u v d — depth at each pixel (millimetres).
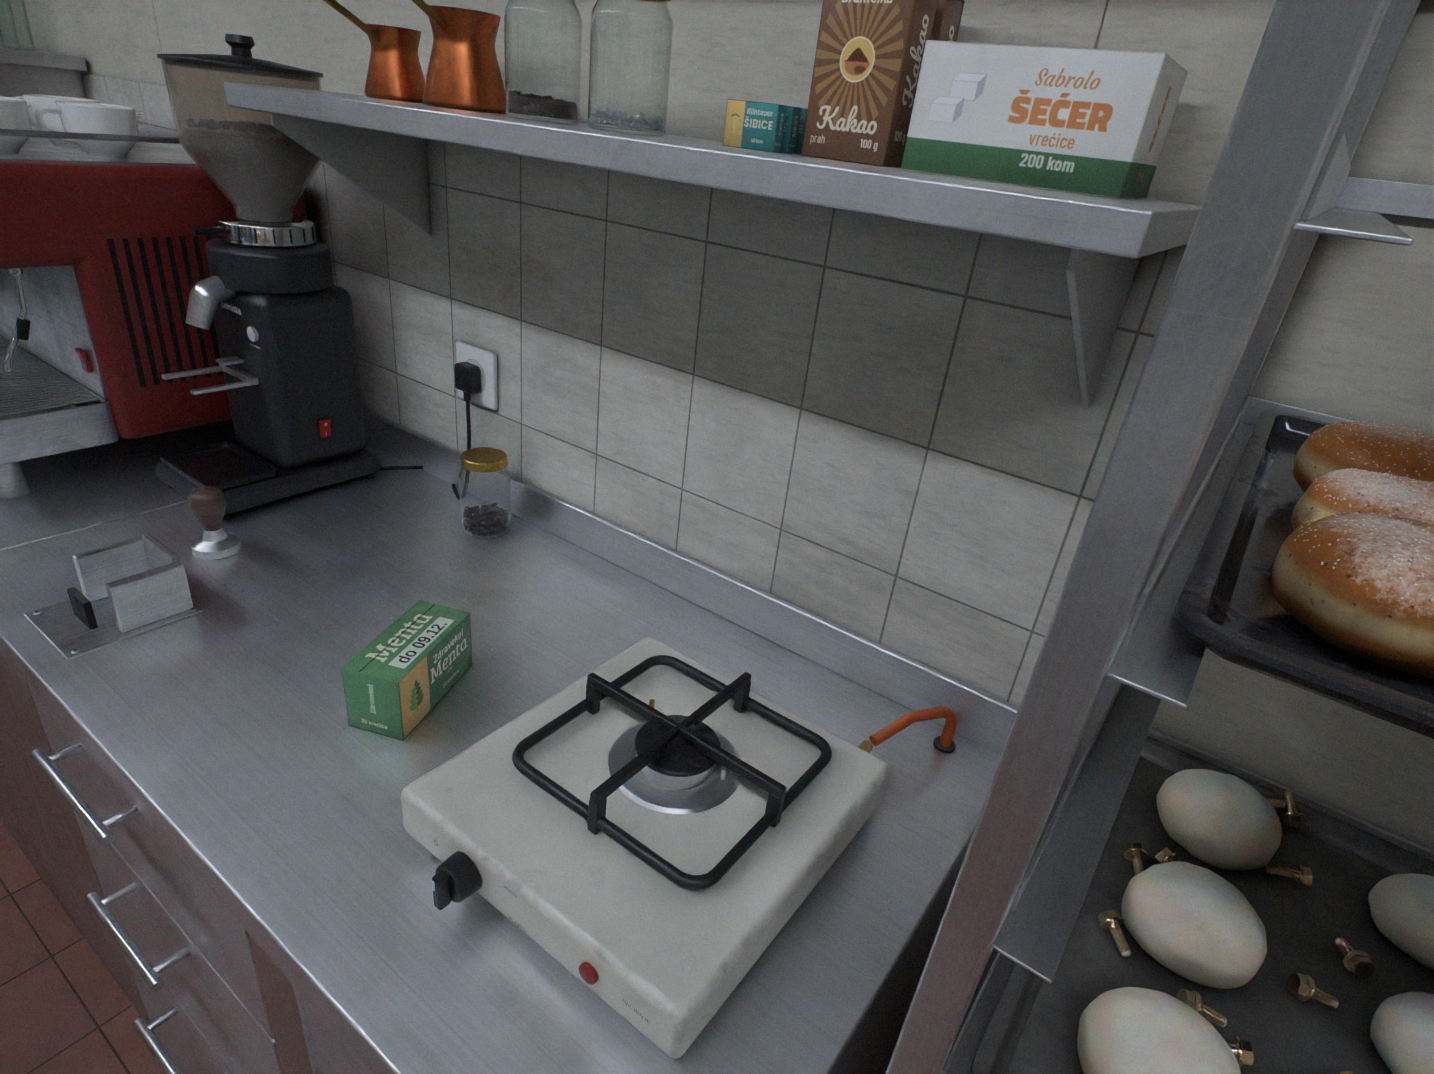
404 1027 553
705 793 684
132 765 731
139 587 887
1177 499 272
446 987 580
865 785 718
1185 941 541
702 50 827
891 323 794
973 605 839
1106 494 285
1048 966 373
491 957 604
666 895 595
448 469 1311
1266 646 303
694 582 1060
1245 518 445
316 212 1312
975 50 561
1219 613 349
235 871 646
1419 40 525
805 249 823
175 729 776
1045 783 336
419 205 1129
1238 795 647
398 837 692
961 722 884
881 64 621
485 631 970
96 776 879
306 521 1162
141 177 1088
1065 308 696
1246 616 352
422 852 681
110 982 1441
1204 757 747
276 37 1238
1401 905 590
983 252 721
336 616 965
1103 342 653
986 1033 492
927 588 865
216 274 1091
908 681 908
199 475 1161
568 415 1112
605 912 577
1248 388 618
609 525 1123
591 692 751
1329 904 626
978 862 369
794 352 869
